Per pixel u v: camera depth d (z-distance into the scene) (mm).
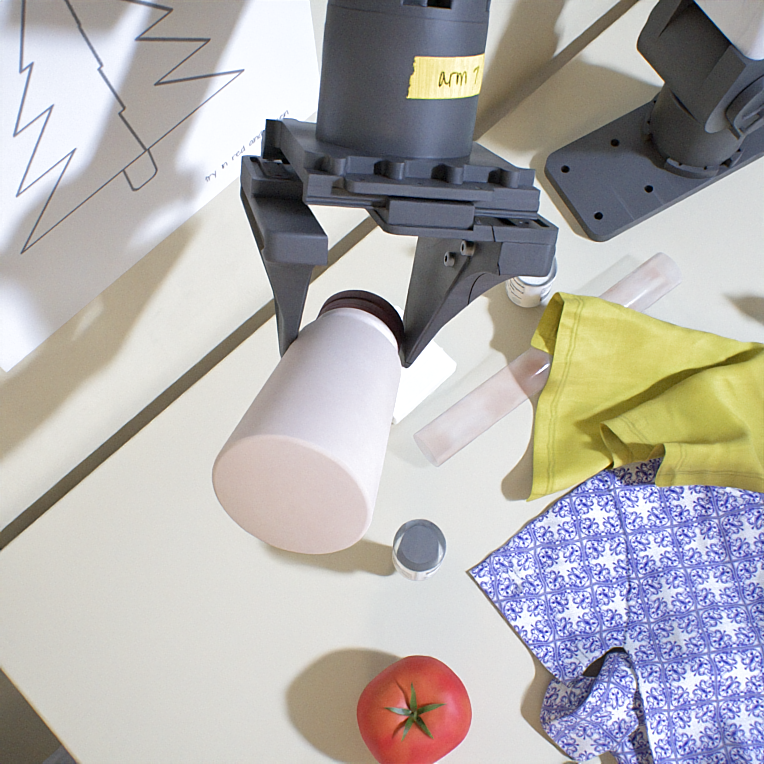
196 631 658
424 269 459
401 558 609
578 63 782
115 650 655
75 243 515
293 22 514
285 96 559
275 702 645
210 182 566
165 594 666
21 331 537
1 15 377
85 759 636
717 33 620
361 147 380
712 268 731
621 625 650
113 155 486
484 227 370
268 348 715
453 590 665
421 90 371
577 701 625
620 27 791
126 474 690
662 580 655
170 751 637
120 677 650
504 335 717
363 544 674
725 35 604
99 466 692
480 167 378
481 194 366
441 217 367
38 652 655
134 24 432
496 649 653
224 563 671
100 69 437
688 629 635
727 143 708
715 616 636
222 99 518
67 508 683
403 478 687
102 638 658
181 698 646
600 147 749
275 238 359
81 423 668
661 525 673
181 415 702
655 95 751
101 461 734
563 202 747
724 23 601
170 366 703
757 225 740
